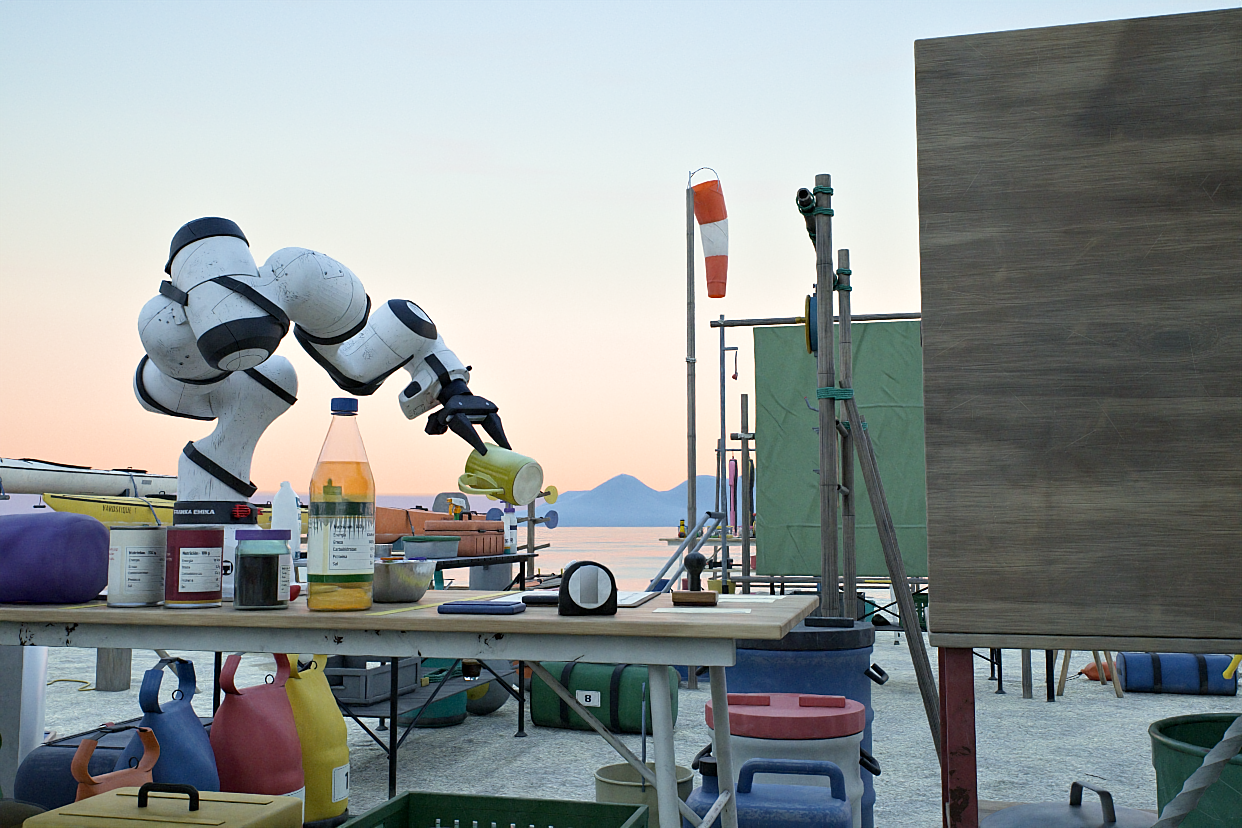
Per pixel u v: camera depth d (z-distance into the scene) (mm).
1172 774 741
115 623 1511
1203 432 1149
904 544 5687
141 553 1570
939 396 1215
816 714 2278
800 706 2404
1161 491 1154
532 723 4853
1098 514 1166
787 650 2655
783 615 1425
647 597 1735
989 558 1187
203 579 1549
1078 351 1185
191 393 1752
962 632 1188
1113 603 1155
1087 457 1174
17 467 10774
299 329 1734
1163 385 1163
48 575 1596
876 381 5794
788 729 2248
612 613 1426
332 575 1482
